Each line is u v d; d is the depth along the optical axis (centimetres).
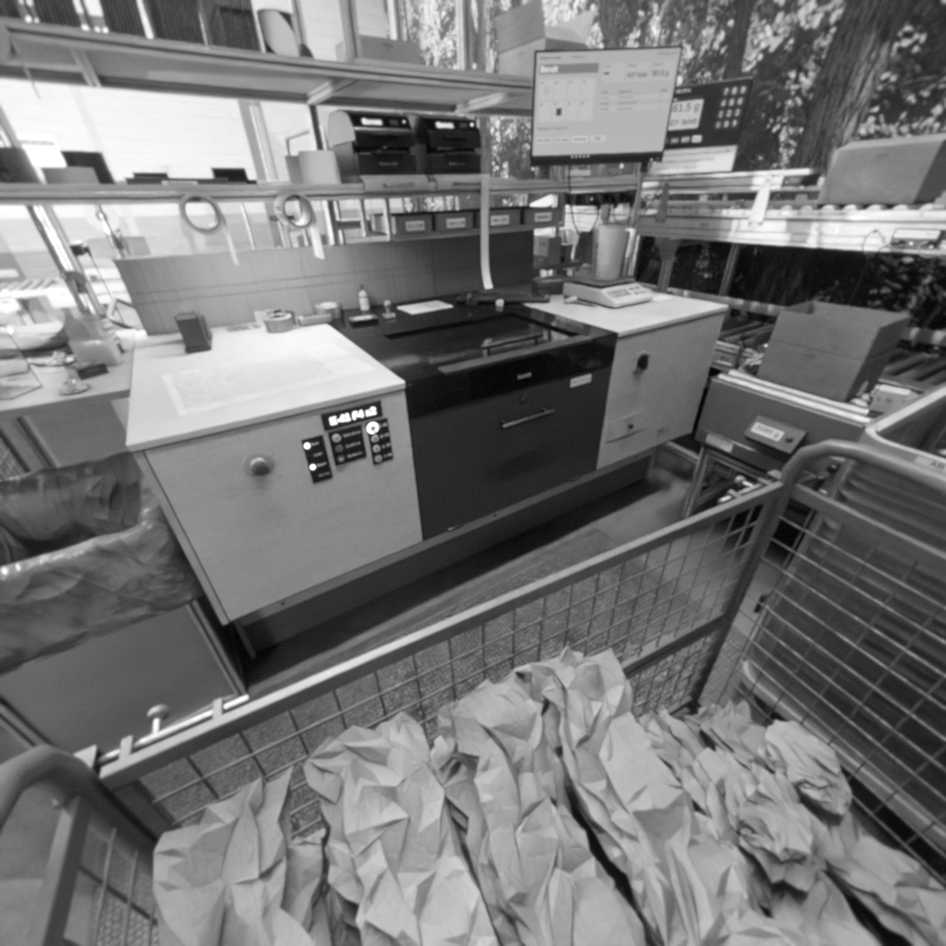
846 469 100.3
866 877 71.8
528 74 186.0
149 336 170.1
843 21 196.2
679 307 191.5
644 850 46.1
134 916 109.1
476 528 200.0
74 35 108.5
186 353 151.8
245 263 175.1
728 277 258.3
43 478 135.2
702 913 43.4
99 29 393.1
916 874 72.1
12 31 104.6
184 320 146.5
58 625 110.2
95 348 158.3
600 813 49.0
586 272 235.5
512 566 203.3
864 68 194.7
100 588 110.2
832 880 74.4
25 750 142.7
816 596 110.1
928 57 179.9
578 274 236.8
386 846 45.3
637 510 236.2
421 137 165.4
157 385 127.1
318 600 170.4
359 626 177.5
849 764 116.2
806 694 120.7
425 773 49.0
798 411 158.9
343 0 130.6
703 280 277.1
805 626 115.1
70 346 157.5
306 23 457.4
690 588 83.3
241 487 115.4
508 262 235.5
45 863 119.2
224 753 138.6
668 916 43.3
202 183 135.6
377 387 122.8
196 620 130.7
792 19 209.4
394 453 135.6
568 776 52.0
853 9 192.9
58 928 35.3
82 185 119.4
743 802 73.3
